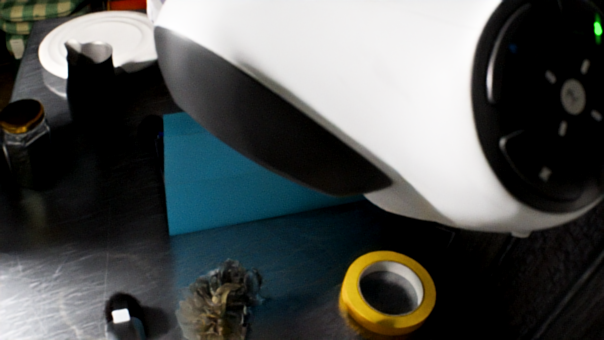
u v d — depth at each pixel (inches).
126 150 28.67
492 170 5.35
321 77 6.16
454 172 5.74
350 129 6.57
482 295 24.20
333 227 26.66
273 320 22.15
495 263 23.04
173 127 19.25
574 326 17.90
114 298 19.96
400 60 5.69
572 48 5.36
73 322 20.28
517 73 5.18
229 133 7.01
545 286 19.62
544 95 5.29
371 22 5.86
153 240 24.35
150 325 20.96
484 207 5.99
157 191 26.74
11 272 21.40
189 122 19.36
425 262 25.72
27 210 24.28
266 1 6.26
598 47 5.73
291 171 7.20
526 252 20.79
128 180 26.99
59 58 33.05
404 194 7.98
